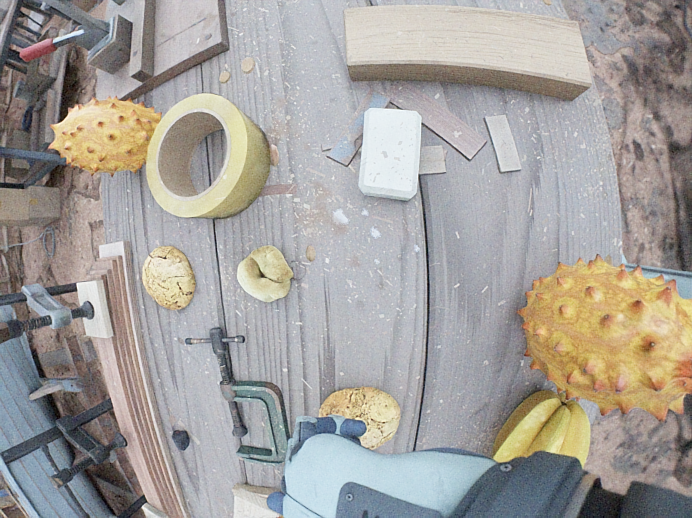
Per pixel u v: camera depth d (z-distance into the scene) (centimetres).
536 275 14.1
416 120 15.4
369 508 6.4
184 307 29.7
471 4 12.8
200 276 28.2
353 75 18.1
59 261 197.3
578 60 8.0
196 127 24.2
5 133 262.3
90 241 170.6
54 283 206.4
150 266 28.7
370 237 20.3
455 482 5.2
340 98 19.9
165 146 23.6
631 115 34.4
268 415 24.8
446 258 17.6
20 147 161.8
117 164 24.5
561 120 11.4
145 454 31.8
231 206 22.6
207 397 29.7
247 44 23.1
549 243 13.4
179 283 27.5
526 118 13.0
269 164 23.2
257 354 26.0
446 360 18.0
